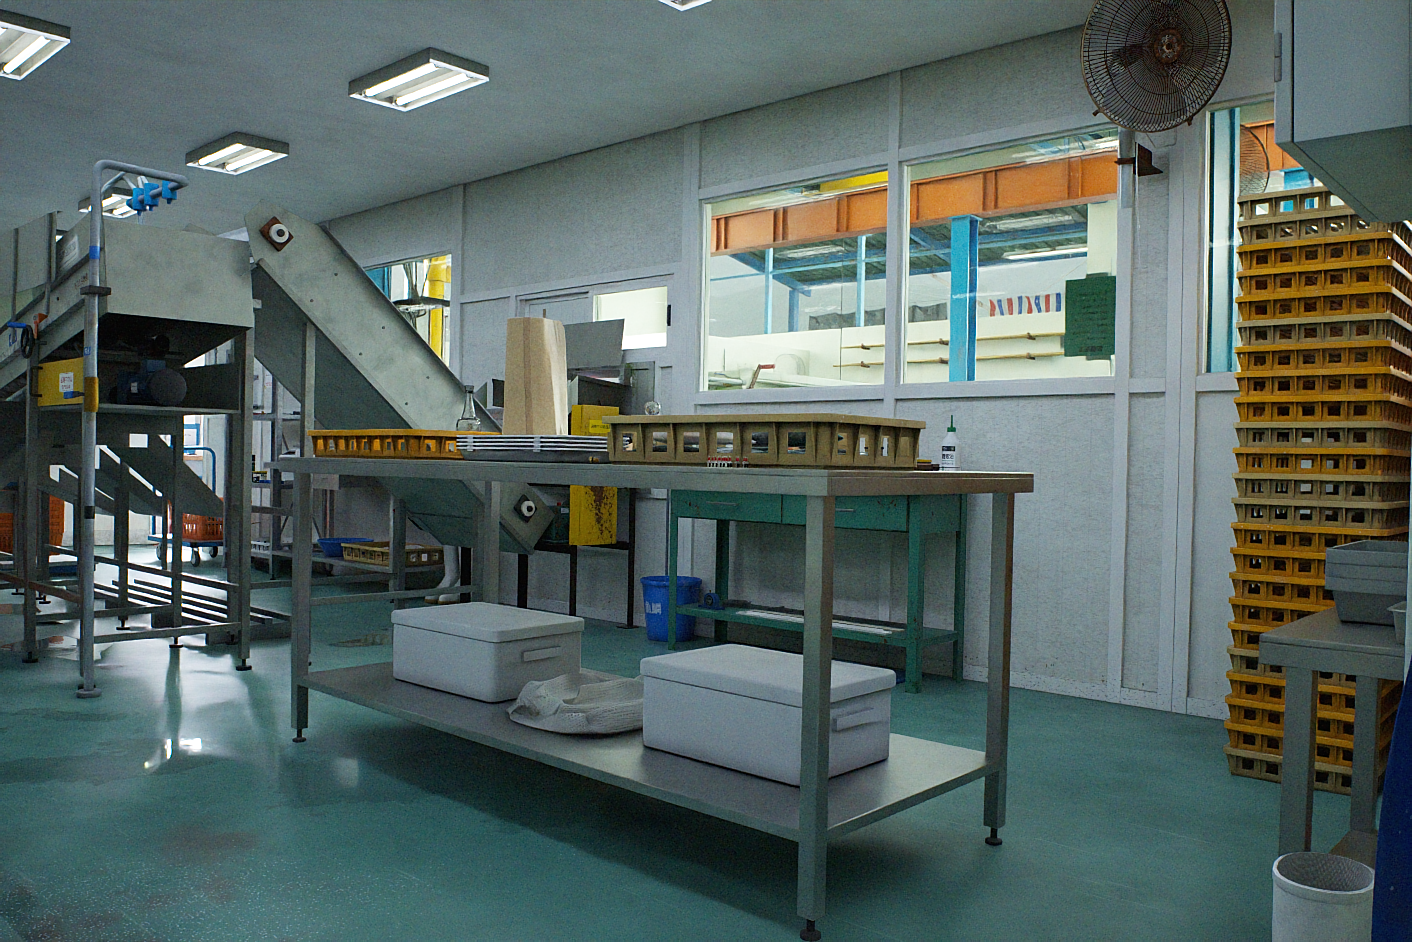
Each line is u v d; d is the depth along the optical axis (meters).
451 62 4.567
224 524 8.063
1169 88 3.520
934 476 2.166
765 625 4.628
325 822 2.539
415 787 2.832
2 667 4.198
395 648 3.217
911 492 2.104
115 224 3.877
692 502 4.891
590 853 2.386
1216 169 3.903
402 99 5.014
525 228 6.393
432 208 7.038
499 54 4.567
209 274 4.111
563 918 2.040
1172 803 2.806
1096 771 3.101
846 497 4.334
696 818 2.639
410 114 5.396
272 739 3.266
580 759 2.410
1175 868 2.342
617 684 3.045
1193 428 3.838
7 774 2.819
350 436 3.062
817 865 1.959
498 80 4.888
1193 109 3.836
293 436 8.263
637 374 5.722
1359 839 1.941
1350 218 2.872
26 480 4.300
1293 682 1.616
